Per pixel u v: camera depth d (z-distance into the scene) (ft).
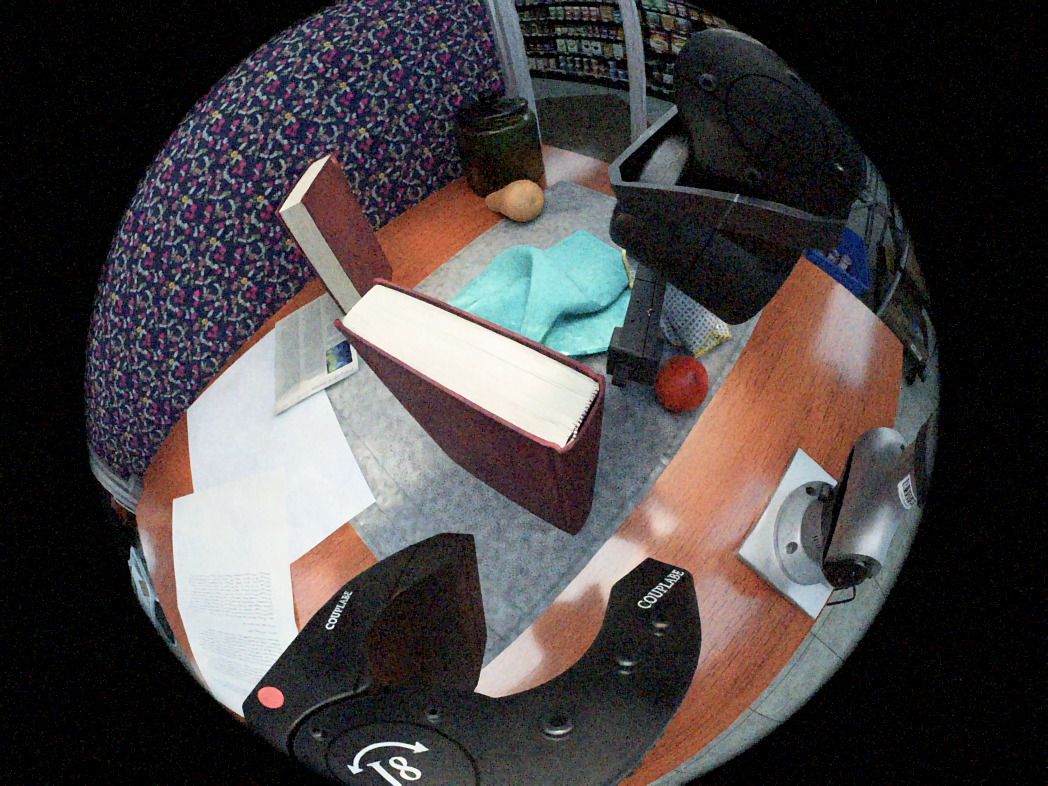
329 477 1.295
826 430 1.052
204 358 1.659
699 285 0.428
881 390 1.045
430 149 1.960
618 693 0.169
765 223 0.288
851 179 0.170
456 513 1.162
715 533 0.993
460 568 0.372
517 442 0.504
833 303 1.303
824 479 0.933
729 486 1.054
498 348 0.546
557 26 9.254
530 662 0.904
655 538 1.028
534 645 0.930
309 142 1.423
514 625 0.959
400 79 1.492
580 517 0.893
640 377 0.983
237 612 1.045
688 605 0.258
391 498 1.221
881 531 0.444
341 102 1.379
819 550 0.718
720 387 1.226
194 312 1.472
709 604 0.889
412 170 1.980
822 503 0.753
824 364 1.175
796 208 0.250
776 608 0.816
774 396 1.165
